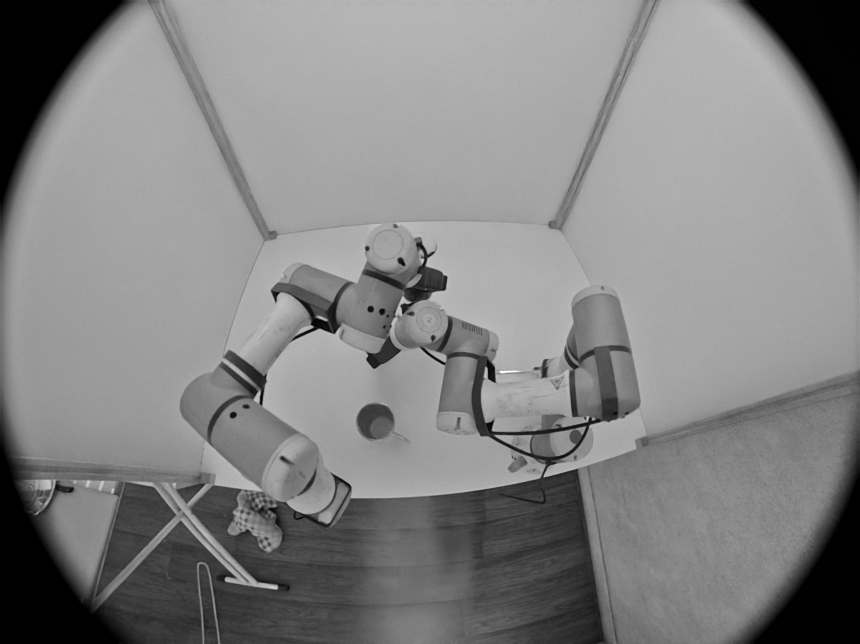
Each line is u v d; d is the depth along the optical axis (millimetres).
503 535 1036
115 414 310
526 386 327
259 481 191
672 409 528
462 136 727
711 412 414
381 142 722
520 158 800
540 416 645
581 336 316
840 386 190
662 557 589
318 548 953
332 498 352
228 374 246
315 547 954
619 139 609
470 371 387
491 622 804
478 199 952
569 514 1079
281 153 686
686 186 436
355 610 812
